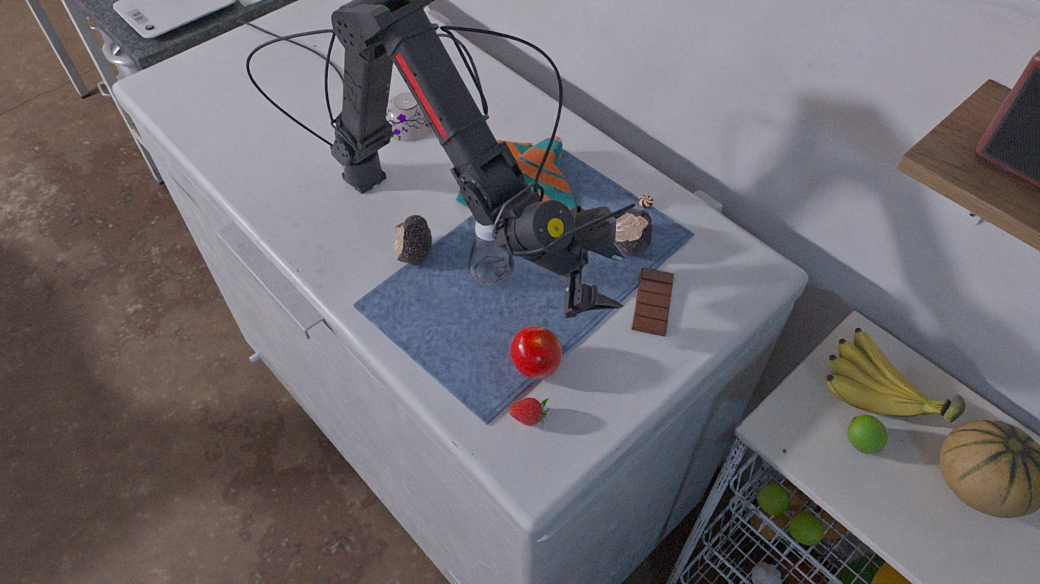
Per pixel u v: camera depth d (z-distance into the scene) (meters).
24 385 2.097
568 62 1.520
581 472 0.979
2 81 2.884
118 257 2.372
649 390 1.052
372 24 0.892
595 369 1.071
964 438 1.007
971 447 0.991
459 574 1.557
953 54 0.948
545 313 1.124
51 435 2.007
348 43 0.963
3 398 2.072
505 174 0.968
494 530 1.099
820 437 1.098
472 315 1.121
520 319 1.117
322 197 1.268
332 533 1.855
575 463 0.986
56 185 2.557
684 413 1.124
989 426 1.006
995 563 0.992
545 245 0.931
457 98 0.939
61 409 2.053
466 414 1.028
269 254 1.203
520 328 1.107
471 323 1.112
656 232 1.221
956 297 1.140
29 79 2.892
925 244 1.130
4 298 2.274
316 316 1.145
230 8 1.715
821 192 1.222
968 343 1.170
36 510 1.885
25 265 2.350
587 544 1.197
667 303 1.130
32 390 2.087
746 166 1.313
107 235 2.426
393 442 1.308
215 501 1.901
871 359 1.132
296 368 1.682
